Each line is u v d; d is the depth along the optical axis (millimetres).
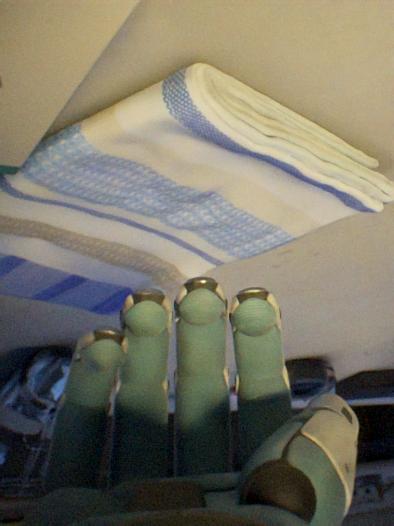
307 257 580
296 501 183
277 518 167
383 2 320
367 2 318
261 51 336
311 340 810
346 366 959
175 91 327
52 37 200
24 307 571
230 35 322
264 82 358
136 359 251
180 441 253
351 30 333
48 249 453
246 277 597
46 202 396
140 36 312
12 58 205
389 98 391
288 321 729
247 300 240
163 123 340
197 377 264
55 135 357
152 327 231
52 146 357
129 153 365
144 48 319
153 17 303
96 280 494
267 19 316
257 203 439
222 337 262
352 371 993
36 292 492
